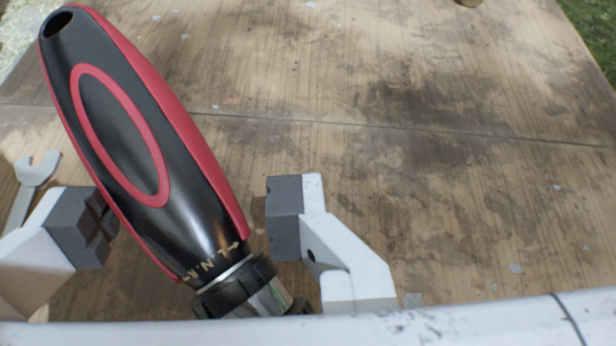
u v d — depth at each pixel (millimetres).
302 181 95
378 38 370
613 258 244
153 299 214
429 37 377
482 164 285
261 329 54
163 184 89
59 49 94
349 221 251
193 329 55
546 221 259
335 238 77
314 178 94
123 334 54
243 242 96
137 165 90
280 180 94
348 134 294
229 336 53
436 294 225
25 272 81
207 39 353
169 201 89
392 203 261
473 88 336
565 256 244
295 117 302
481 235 250
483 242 247
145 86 95
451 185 272
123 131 90
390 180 272
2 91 302
